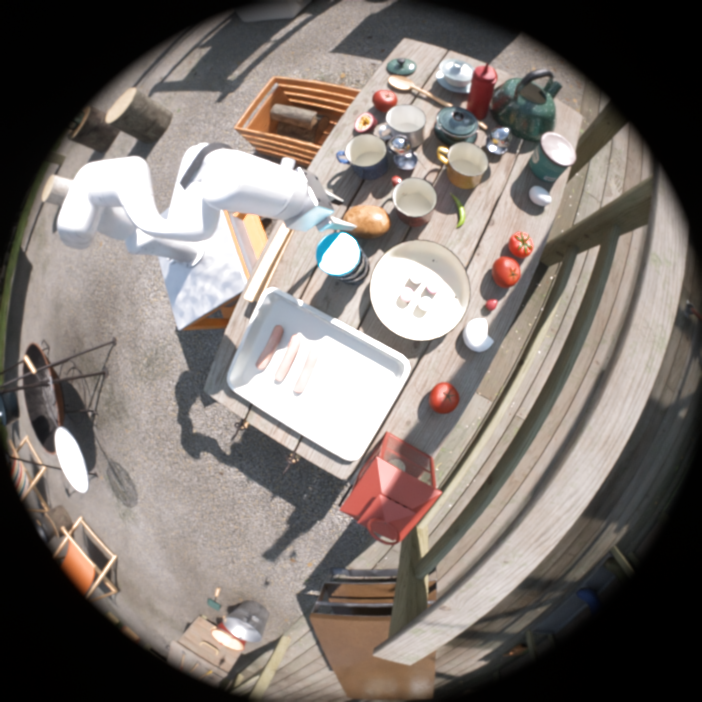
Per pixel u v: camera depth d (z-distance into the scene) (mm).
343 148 686
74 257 1850
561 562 1333
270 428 771
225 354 779
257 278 702
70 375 1935
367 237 651
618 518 1249
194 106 1550
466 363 676
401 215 628
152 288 1671
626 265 1172
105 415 1854
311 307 688
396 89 644
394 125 648
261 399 744
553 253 1110
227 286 982
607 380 422
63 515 2168
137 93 1168
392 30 1266
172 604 1986
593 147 719
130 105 1173
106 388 1826
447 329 636
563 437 1312
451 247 662
